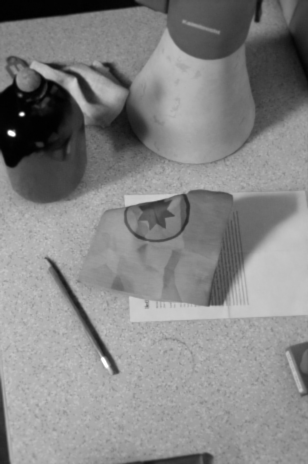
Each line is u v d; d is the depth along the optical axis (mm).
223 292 824
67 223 850
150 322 804
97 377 773
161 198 873
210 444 750
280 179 896
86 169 884
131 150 901
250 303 821
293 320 816
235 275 835
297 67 976
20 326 792
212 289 825
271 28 1003
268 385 781
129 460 737
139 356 786
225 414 764
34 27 977
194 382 777
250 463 744
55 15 1943
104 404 761
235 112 855
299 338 807
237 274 835
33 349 781
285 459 748
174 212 777
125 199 869
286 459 748
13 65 942
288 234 863
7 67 940
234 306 818
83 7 1962
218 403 769
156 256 804
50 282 817
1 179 871
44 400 759
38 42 965
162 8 751
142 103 875
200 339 799
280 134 926
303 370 761
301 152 916
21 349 781
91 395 764
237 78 813
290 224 869
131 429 751
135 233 797
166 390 771
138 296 815
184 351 792
